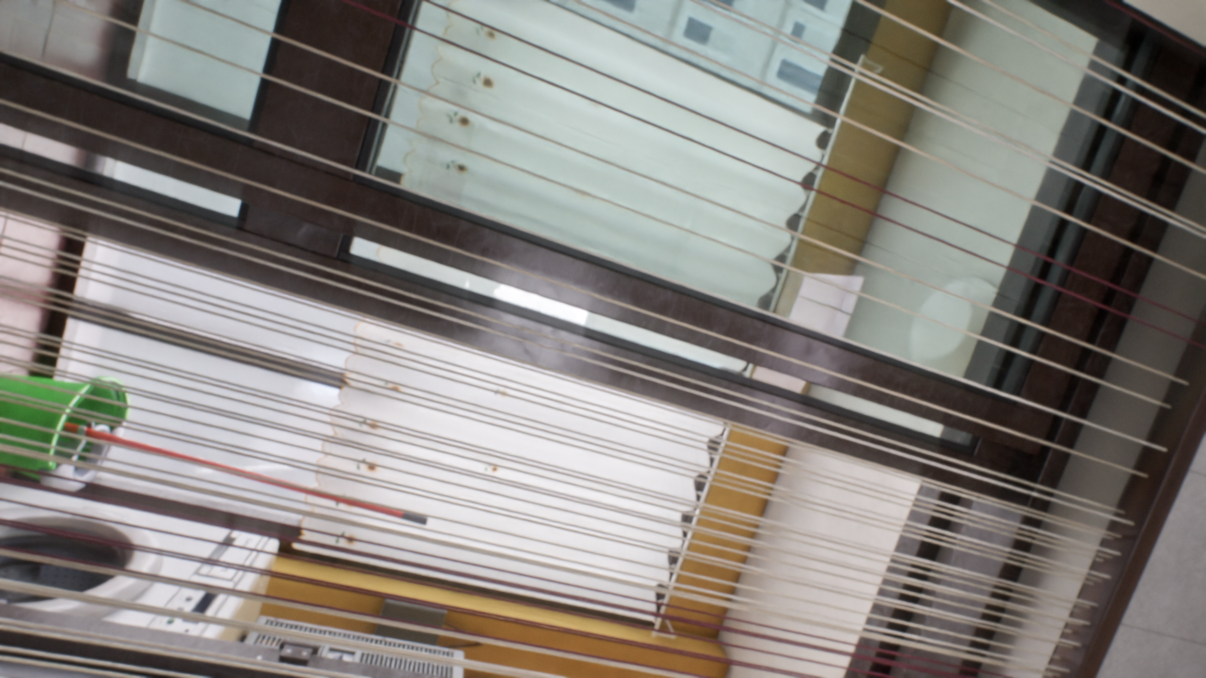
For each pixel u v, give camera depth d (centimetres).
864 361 84.8
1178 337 77.1
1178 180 88.0
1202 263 83.5
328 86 67.1
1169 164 87.6
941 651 80.5
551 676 68.7
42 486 56.7
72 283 173.4
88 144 63.8
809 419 88.8
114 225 68.6
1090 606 82.9
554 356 80.3
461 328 77.5
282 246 72.1
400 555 192.8
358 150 68.7
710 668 220.0
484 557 202.4
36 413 147.4
